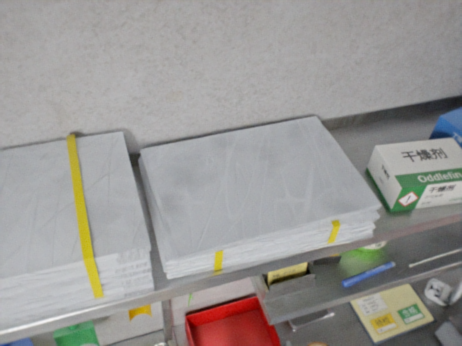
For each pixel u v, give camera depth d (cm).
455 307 136.9
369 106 89.0
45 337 109.8
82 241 54.8
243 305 127.3
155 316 120.3
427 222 75.3
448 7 77.7
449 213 76.4
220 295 123.9
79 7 57.5
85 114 69.0
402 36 78.9
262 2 65.4
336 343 126.8
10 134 67.2
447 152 78.1
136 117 72.5
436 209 76.9
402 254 109.0
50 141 70.4
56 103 66.0
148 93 70.0
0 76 60.5
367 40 76.9
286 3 66.8
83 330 100.1
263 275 99.9
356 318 132.4
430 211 76.5
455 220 78.4
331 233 68.0
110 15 59.5
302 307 97.7
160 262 66.3
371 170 80.4
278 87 77.8
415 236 113.0
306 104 82.9
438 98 94.3
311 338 127.3
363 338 128.3
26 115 65.8
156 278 64.4
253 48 70.5
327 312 132.8
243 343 124.7
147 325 122.3
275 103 80.2
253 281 102.4
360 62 80.0
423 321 132.6
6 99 63.0
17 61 59.8
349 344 126.8
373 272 103.4
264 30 68.9
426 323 132.3
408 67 84.9
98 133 72.3
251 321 129.2
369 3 71.7
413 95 91.0
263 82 76.0
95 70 64.4
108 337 120.0
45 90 64.0
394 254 108.8
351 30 74.3
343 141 87.5
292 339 126.7
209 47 67.8
